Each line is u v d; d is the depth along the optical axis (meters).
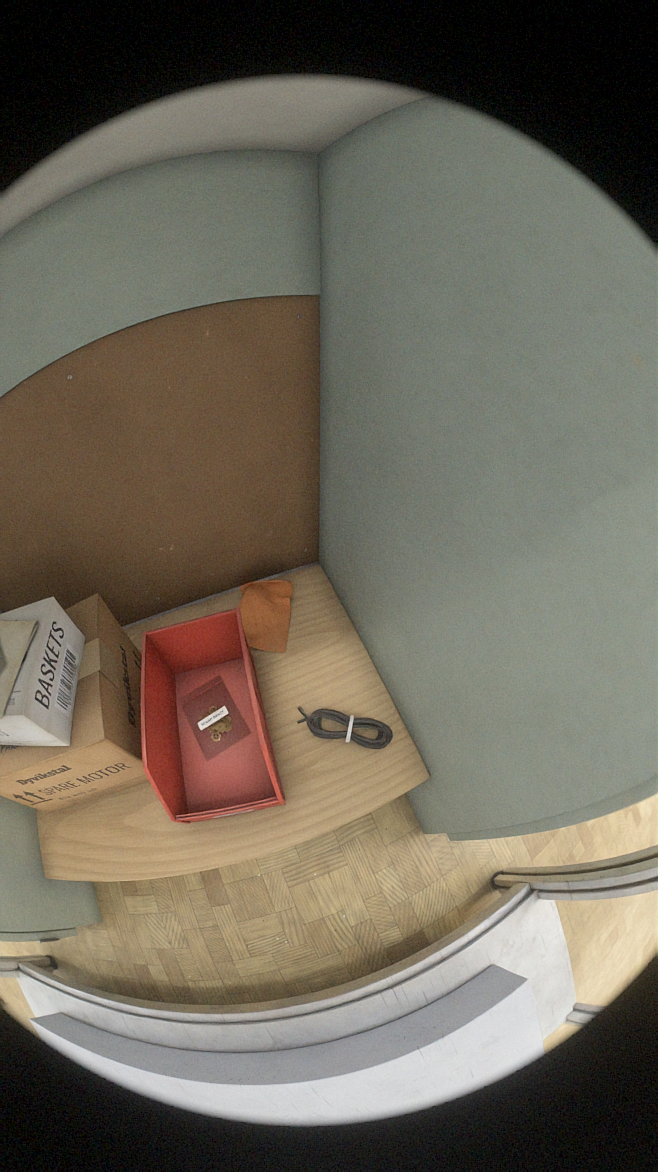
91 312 0.188
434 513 0.252
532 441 0.133
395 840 0.432
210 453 0.398
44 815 0.303
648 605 0.080
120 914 0.311
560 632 0.148
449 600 0.265
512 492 0.163
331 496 0.476
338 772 0.390
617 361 0.054
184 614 0.566
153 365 0.279
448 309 0.141
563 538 0.133
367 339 0.244
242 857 0.316
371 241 0.159
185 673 0.481
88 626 0.341
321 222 0.193
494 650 0.218
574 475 0.112
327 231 0.196
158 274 0.193
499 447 0.160
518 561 0.174
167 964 0.259
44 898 0.198
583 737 0.131
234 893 0.377
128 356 0.256
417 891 0.365
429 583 0.291
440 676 0.309
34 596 0.405
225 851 0.320
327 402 0.381
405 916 0.336
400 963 0.221
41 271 0.106
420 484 0.258
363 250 0.175
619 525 0.091
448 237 0.098
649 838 0.217
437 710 0.329
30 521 0.323
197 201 0.134
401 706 0.427
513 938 0.182
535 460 0.136
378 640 0.453
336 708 0.449
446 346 0.163
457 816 0.315
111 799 0.348
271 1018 0.153
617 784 0.095
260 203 0.159
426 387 0.202
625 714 0.096
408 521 0.296
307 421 0.418
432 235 0.107
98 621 0.351
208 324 0.270
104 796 0.346
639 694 0.087
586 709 0.129
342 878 0.396
